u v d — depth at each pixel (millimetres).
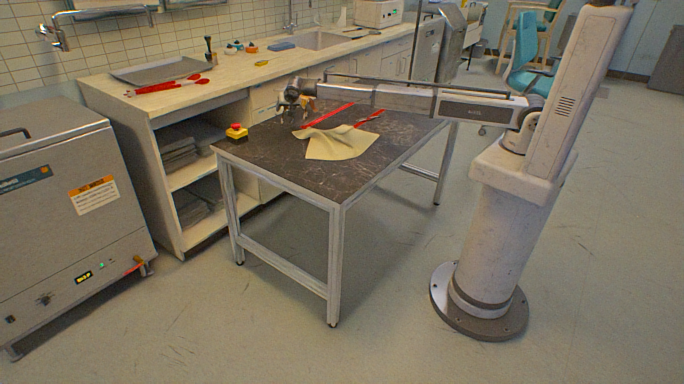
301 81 1486
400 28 3002
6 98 1560
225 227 2195
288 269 1695
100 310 1736
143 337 1627
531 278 1987
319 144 1604
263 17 2500
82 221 1497
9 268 1343
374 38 2661
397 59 3048
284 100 1579
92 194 1490
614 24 901
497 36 5835
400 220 2368
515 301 1796
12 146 1229
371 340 1649
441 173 2371
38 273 1432
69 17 1629
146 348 1584
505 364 1574
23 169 1266
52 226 1411
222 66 1975
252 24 2447
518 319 1710
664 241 2275
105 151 1470
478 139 3392
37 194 1329
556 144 1103
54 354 1549
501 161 1283
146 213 2014
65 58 1673
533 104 1250
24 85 1588
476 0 5777
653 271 2059
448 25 3830
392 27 3027
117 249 1674
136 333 1642
